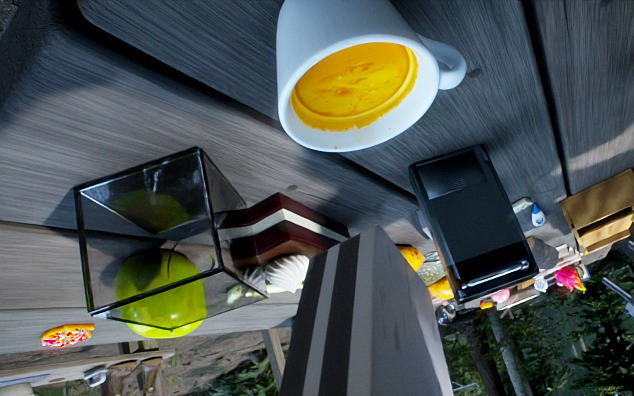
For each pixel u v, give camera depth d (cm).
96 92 14.0
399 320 5.3
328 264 5.9
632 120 36.0
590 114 32.0
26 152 15.4
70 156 16.5
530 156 37.0
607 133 37.3
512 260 28.9
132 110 15.5
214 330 59.8
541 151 36.7
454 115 25.8
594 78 26.3
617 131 37.6
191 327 30.0
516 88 24.8
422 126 25.8
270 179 25.5
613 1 19.0
